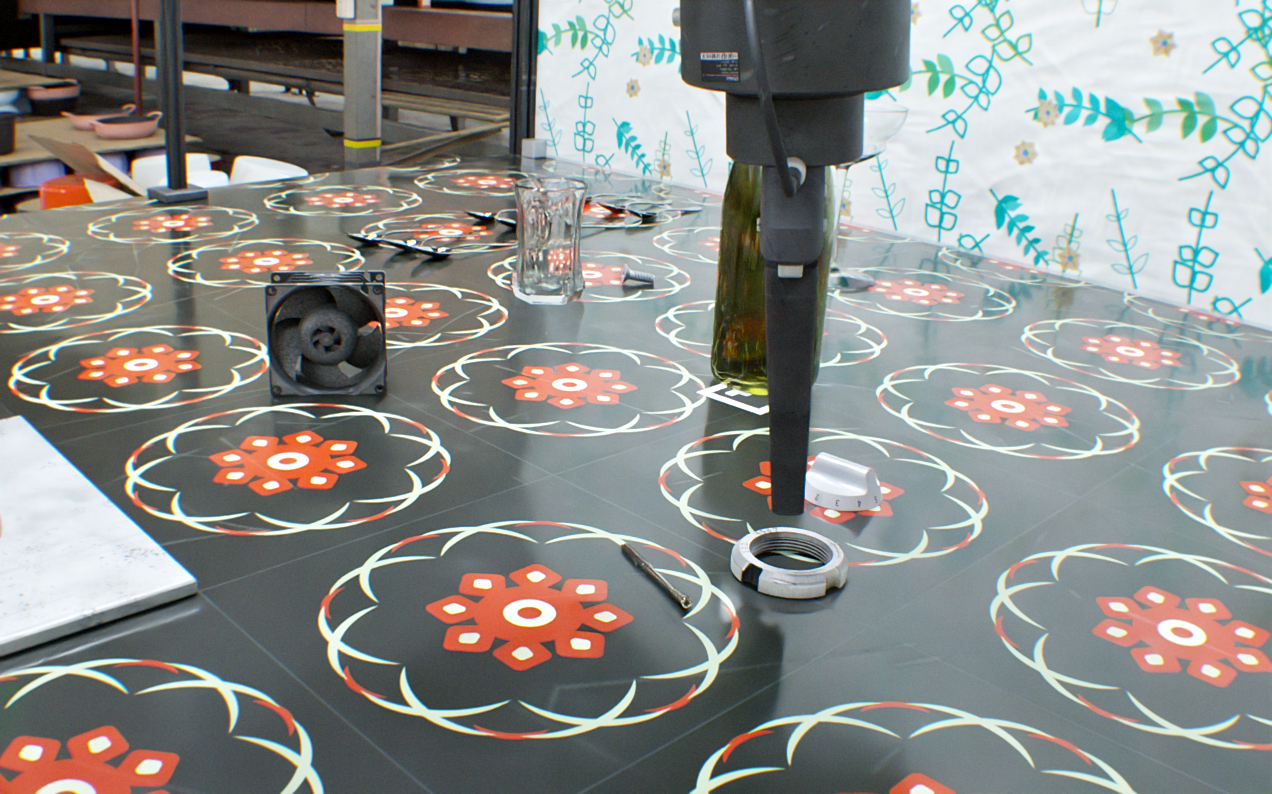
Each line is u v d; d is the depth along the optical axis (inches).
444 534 24.81
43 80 206.66
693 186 64.42
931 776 17.90
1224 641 21.93
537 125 72.39
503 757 17.90
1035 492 28.37
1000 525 26.54
